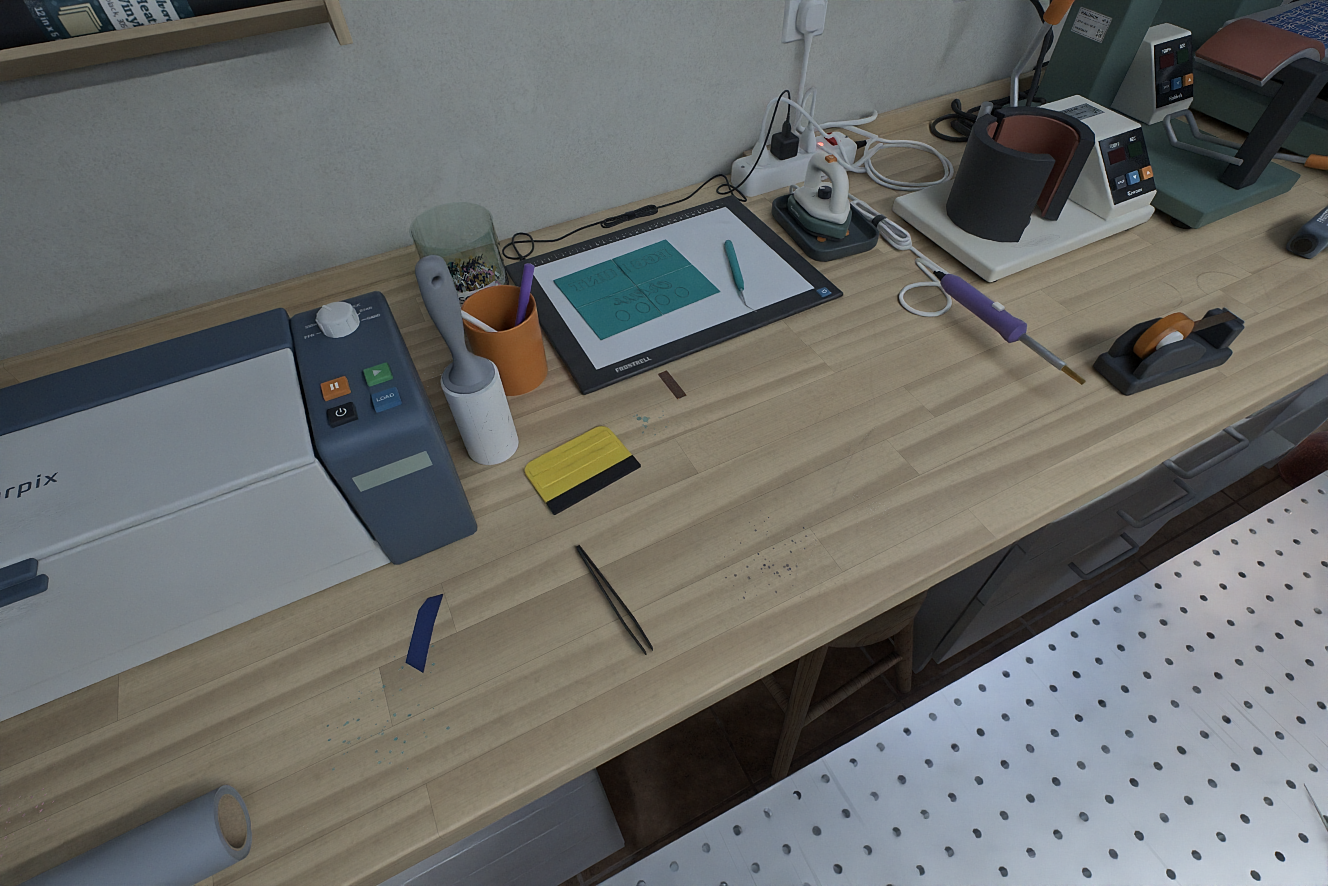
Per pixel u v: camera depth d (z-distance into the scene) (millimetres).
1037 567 1030
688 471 664
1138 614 571
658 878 456
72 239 718
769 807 483
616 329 787
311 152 765
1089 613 572
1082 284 840
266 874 453
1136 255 876
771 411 713
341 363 523
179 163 714
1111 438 680
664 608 571
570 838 851
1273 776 489
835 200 861
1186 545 1497
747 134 1022
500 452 665
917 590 603
